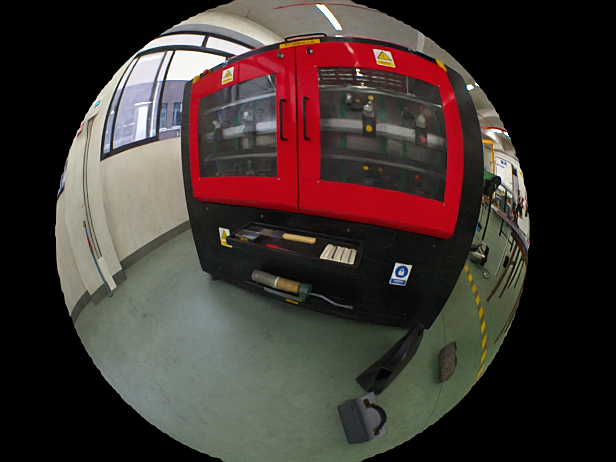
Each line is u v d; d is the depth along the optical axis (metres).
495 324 0.370
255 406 0.451
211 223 0.932
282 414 0.422
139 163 1.142
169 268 1.251
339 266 0.529
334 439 0.269
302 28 1.731
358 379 0.553
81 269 0.521
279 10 0.892
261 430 0.332
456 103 0.266
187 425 0.236
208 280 1.166
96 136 0.453
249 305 0.990
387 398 0.416
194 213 0.972
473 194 0.381
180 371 0.532
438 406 0.184
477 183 0.354
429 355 0.544
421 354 0.572
